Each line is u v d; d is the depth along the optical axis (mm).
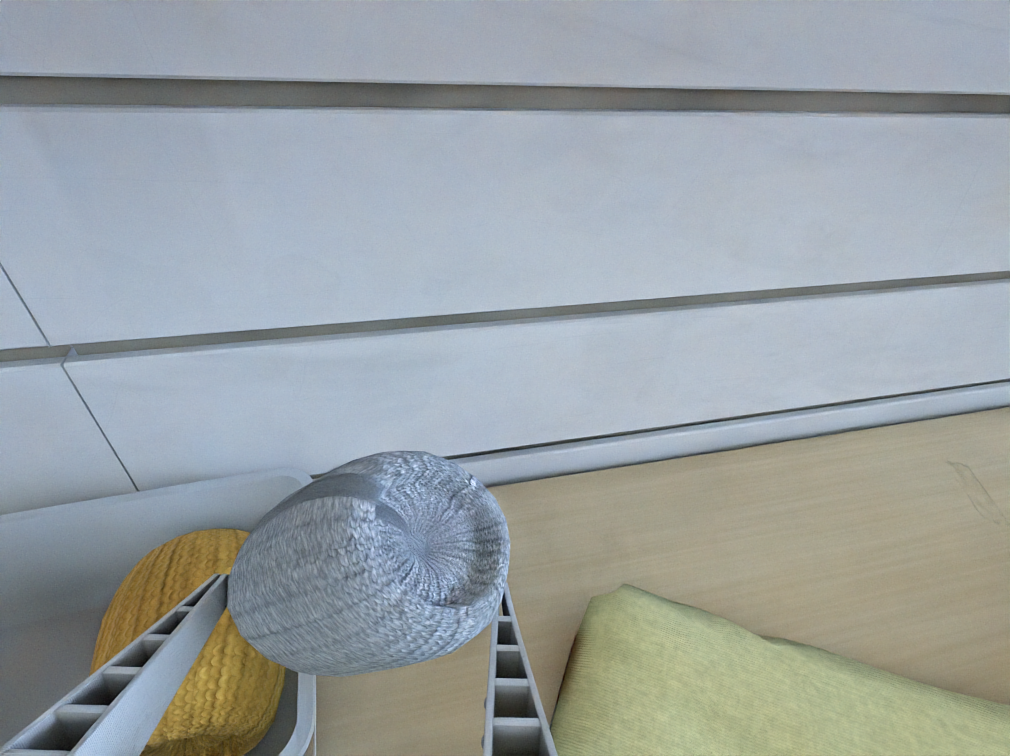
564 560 289
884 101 249
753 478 345
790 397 356
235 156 188
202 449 266
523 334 269
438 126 198
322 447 284
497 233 231
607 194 232
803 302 303
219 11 163
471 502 152
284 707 223
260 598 136
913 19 216
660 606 244
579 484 333
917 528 320
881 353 350
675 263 264
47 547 234
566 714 211
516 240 235
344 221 212
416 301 242
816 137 239
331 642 128
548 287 255
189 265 208
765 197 253
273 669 198
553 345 278
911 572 295
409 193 211
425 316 250
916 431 391
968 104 261
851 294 312
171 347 240
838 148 246
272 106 186
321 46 175
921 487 347
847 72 224
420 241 225
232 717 180
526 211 228
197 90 184
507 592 157
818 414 378
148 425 249
